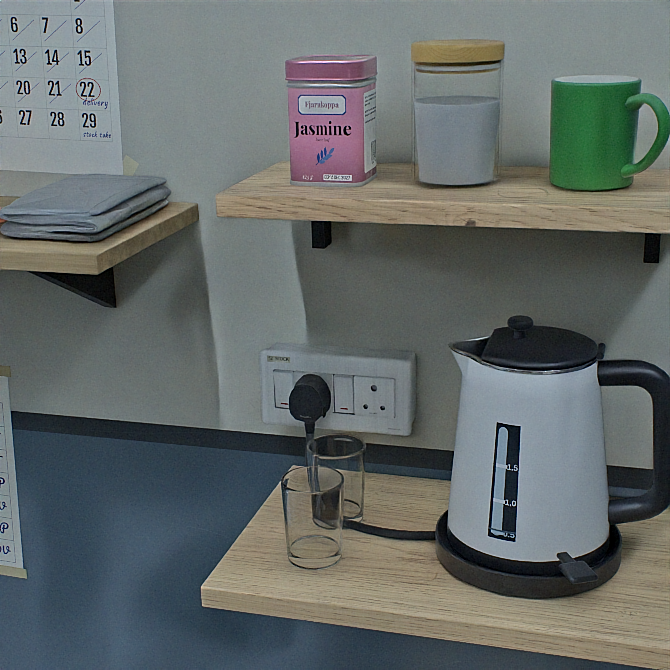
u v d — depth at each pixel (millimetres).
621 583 1071
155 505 1419
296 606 1059
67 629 1517
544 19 1120
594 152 1009
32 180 1329
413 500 1246
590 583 1055
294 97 1062
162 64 1242
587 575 1006
